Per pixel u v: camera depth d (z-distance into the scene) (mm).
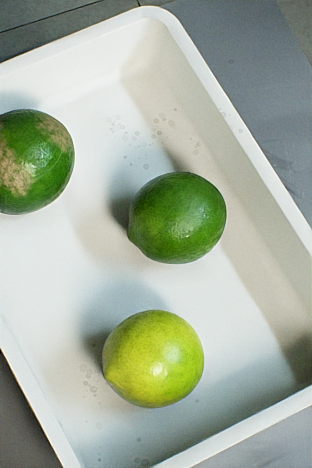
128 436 771
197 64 828
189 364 746
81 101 858
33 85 834
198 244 784
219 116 818
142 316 754
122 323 757
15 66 817
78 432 769
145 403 750
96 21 1953
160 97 863
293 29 1975
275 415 740
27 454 766
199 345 757
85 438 768
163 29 841
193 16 896
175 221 776
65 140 793
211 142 839
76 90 857
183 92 848
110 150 845
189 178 788
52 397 775
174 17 840
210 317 804
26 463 764
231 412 781
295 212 791
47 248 814
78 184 834
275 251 816
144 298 806
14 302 798
